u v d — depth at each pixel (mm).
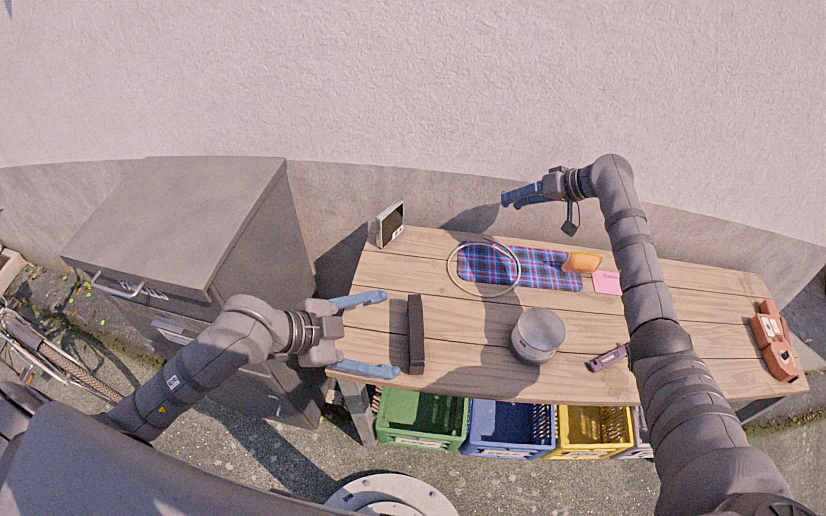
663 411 258
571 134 672
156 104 774
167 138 857
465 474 1140
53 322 1546
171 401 397
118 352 1457
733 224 707
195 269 526
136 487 81
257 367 774
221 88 725
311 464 1170
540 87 614
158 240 574
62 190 1130
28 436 83
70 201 1177
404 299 750
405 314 724
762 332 585
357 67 655
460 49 593
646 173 688
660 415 260
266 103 745
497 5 515
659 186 701
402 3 544
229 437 1223
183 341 771
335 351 494
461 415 1062
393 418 1205
